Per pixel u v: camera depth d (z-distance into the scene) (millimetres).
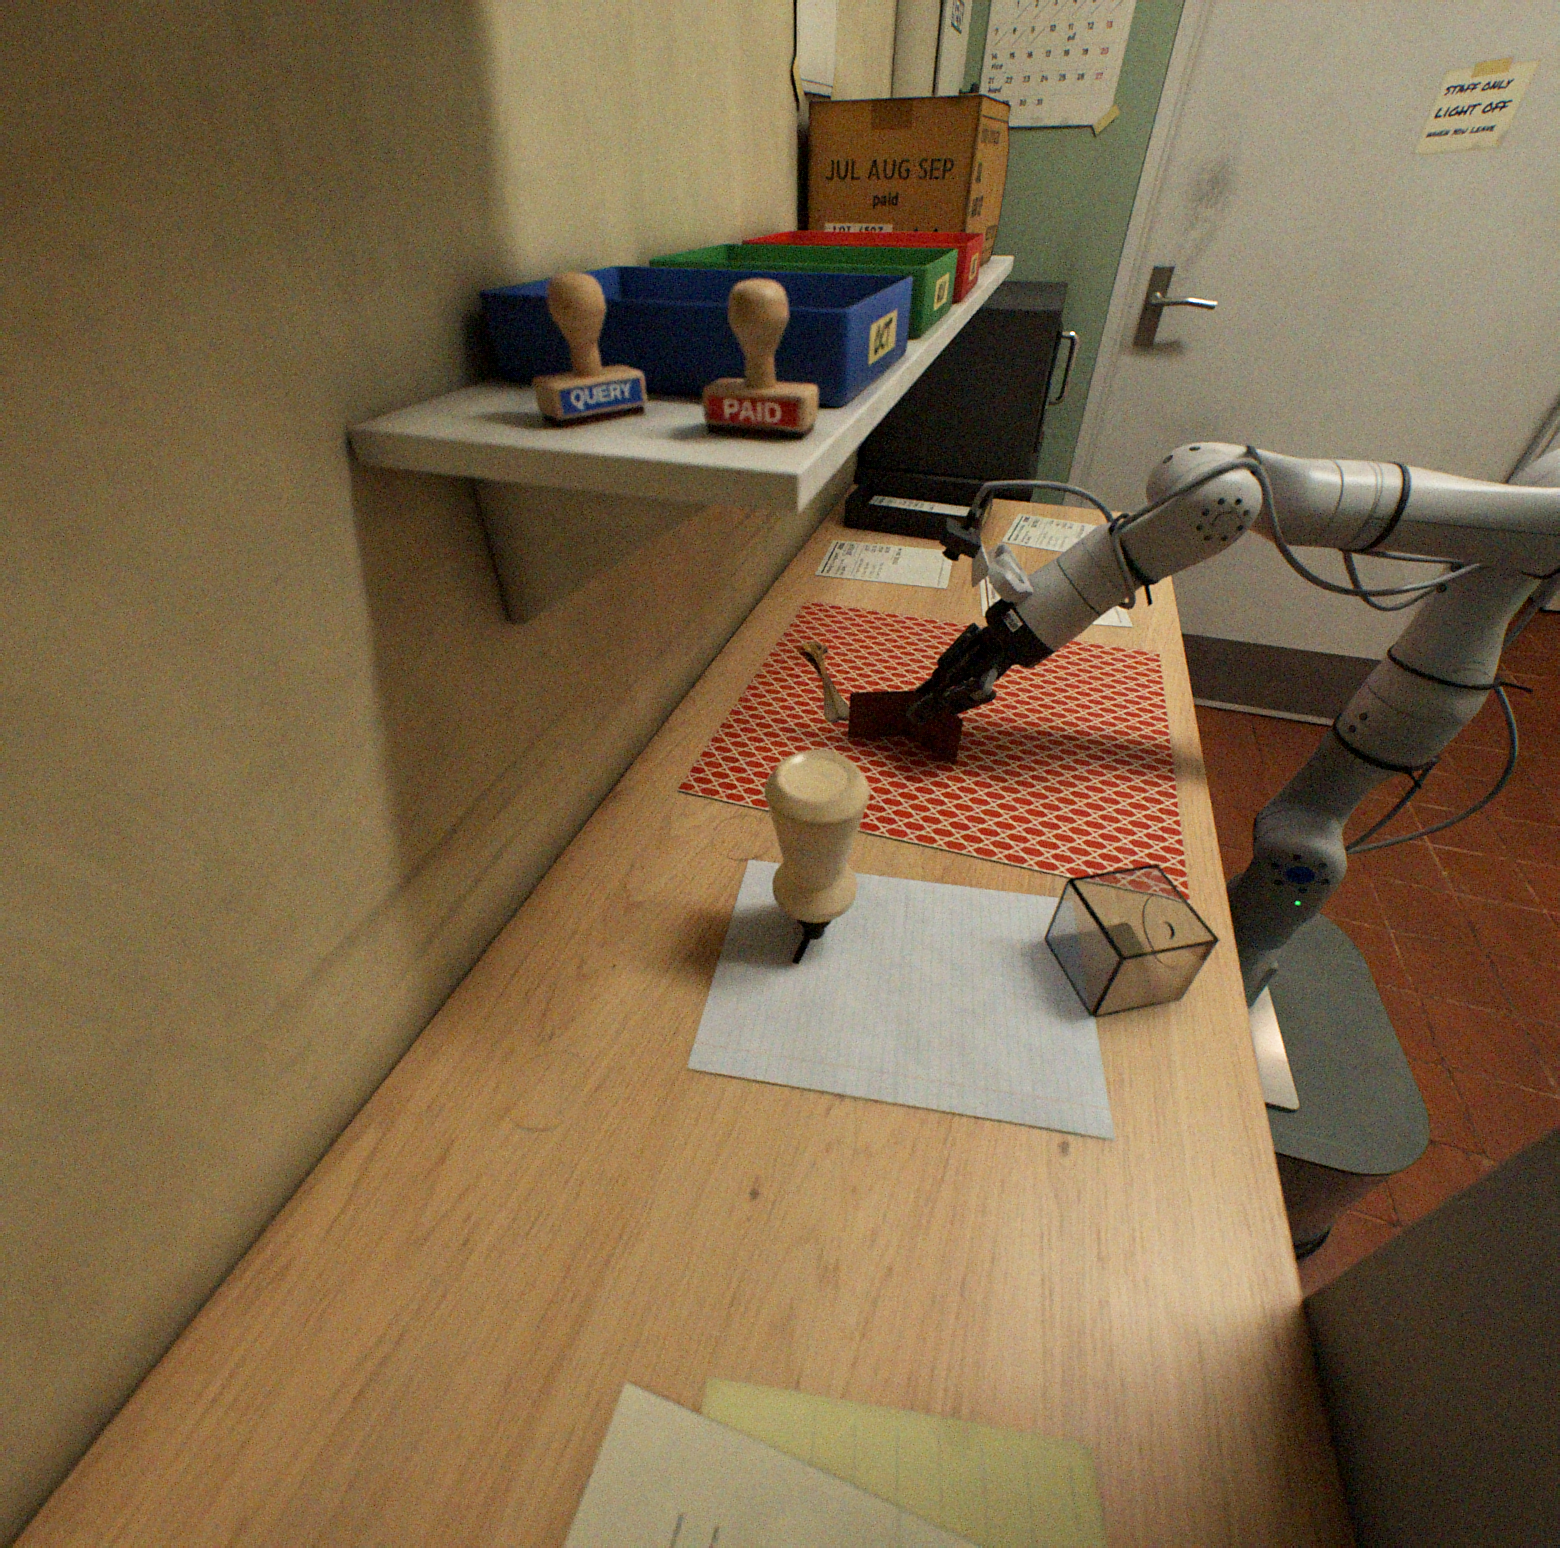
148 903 352
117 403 303
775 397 363
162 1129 382
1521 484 635
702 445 369
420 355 437
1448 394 1579
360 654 438
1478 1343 304
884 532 1307
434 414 419
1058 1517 357
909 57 1215
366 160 384
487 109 452
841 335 399
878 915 637
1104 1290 425
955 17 1235
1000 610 703
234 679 369
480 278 470
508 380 481
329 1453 376
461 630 515
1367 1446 356
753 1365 399
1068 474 1864
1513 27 1284
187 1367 404
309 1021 456
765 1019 559
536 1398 390
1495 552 603
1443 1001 1405
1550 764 1956
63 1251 352
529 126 486
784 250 732
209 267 326
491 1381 395
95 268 290
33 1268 342
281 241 352
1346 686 2002
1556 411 1538
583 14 516
